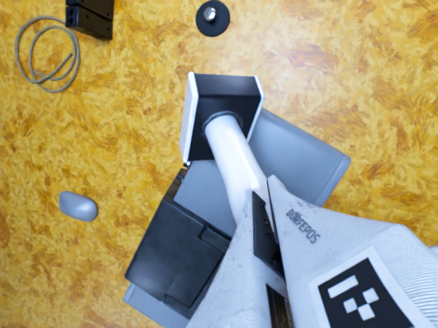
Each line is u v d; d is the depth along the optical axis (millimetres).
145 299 435
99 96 554
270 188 116
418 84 419
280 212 95
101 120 562
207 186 377
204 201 382
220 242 370
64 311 687
